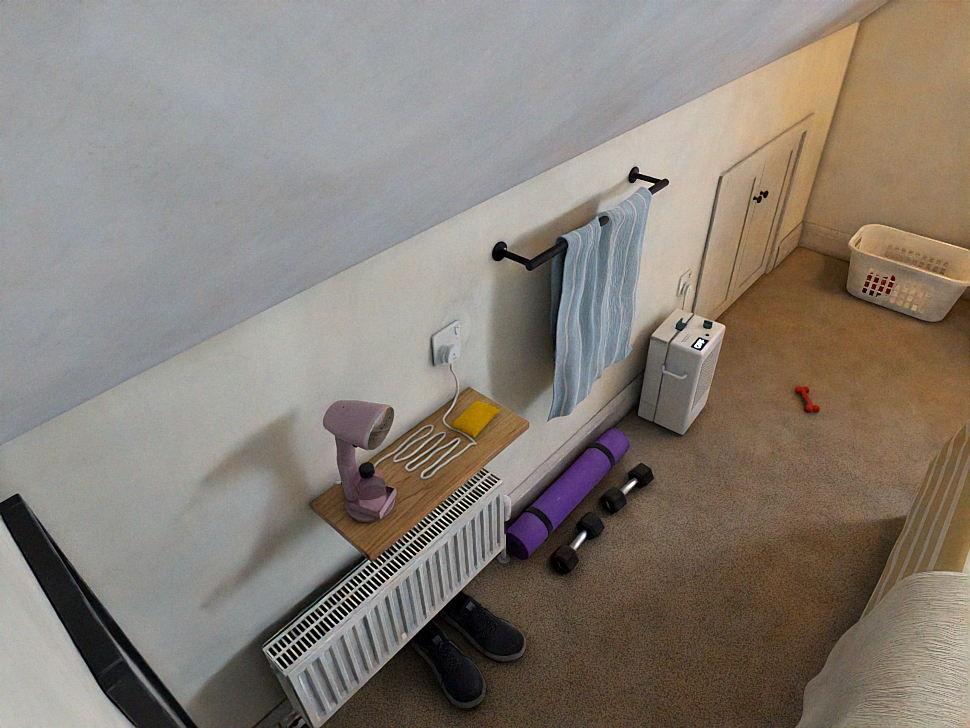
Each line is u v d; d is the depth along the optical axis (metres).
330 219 0.791
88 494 0.940
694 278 2.572
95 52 0.291
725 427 2.483
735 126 2.259
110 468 0.951
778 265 3.457
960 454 1.713
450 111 0.683
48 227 0.406
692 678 1.718
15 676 0.316
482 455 1.430
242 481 1.167
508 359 1.715
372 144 0.634
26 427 0.812
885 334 2.935
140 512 1.024
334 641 1.380
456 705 1.664
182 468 1.053
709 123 2.079
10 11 0.241
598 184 1.699
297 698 1.370
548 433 2.106
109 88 0.320
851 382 2.672
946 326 2.973
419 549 1.533
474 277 1.452
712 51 1.312
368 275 1.199
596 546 2.068
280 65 0.399
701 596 1.913
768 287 3.282
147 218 0.483
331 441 1.310
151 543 1.065
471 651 1.799
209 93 0.380
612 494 2.146
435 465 1.407
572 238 1.497
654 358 2.333
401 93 0.558
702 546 2.055
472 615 1.785
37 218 0.389
